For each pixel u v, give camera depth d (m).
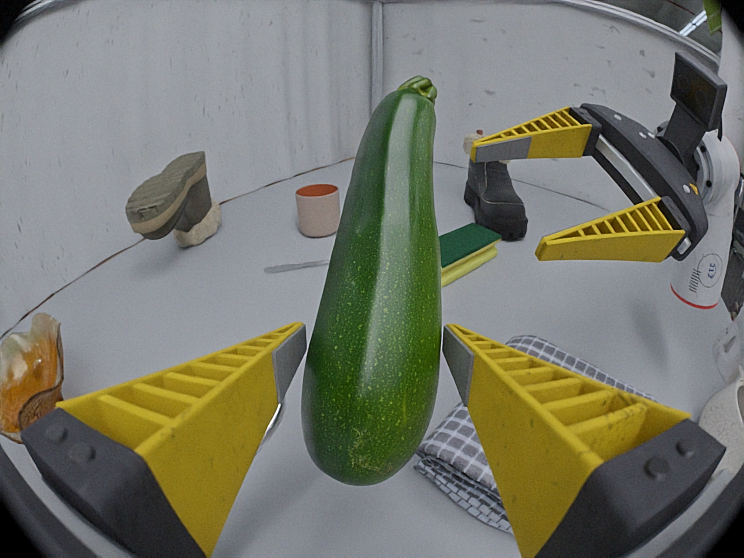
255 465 0.206
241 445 0.053
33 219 0.298
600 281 0.428
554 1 0.505
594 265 0.472
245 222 0.617
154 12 0.338
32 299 0.324
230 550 0.134
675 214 0.098
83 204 0.414
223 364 0.068
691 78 0.070
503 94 0.806
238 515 0.163
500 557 0.132
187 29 0.437
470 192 0.666
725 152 0.101
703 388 0.199
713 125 0.074
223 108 0.625
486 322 0.359
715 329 0.281
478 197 0.632
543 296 0.400
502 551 0.137
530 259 0.487
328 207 0.517
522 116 0.808
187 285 0.422
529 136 0.145
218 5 0.454
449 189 0.792
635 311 0.356
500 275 0.446
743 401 0.105
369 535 0.161
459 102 0.913
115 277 0.438
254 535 0.151
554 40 0.598
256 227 0.593
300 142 0.886
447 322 0.362
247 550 0.138
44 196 0.309
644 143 0.124
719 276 0.147
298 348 0.102
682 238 0.096
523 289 0.415
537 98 0.742
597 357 0.293
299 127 0.859
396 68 0.964
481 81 0.820
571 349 0.310
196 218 0.507
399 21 0.848
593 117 0.152
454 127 0.973
